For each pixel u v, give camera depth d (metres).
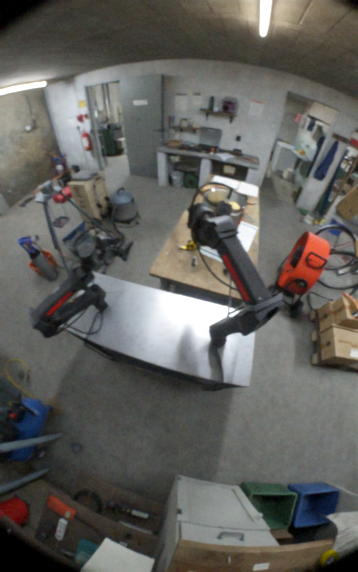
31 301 1.575
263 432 1.091
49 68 1.115
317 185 2.709
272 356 1.490
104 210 2.411
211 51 1.259
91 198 2.055
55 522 0.275
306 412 1.173
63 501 0.362
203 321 0.802
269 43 0.793
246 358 0.710
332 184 2.605
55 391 1.116
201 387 1.305
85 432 0.975
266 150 2.569
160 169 2.935
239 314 0.444
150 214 2.620
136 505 0.571
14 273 1.763
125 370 1.328
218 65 1.658
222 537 0.299
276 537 0.414
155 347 0.712
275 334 1.624
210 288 0.937
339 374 1.369
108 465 0.853
